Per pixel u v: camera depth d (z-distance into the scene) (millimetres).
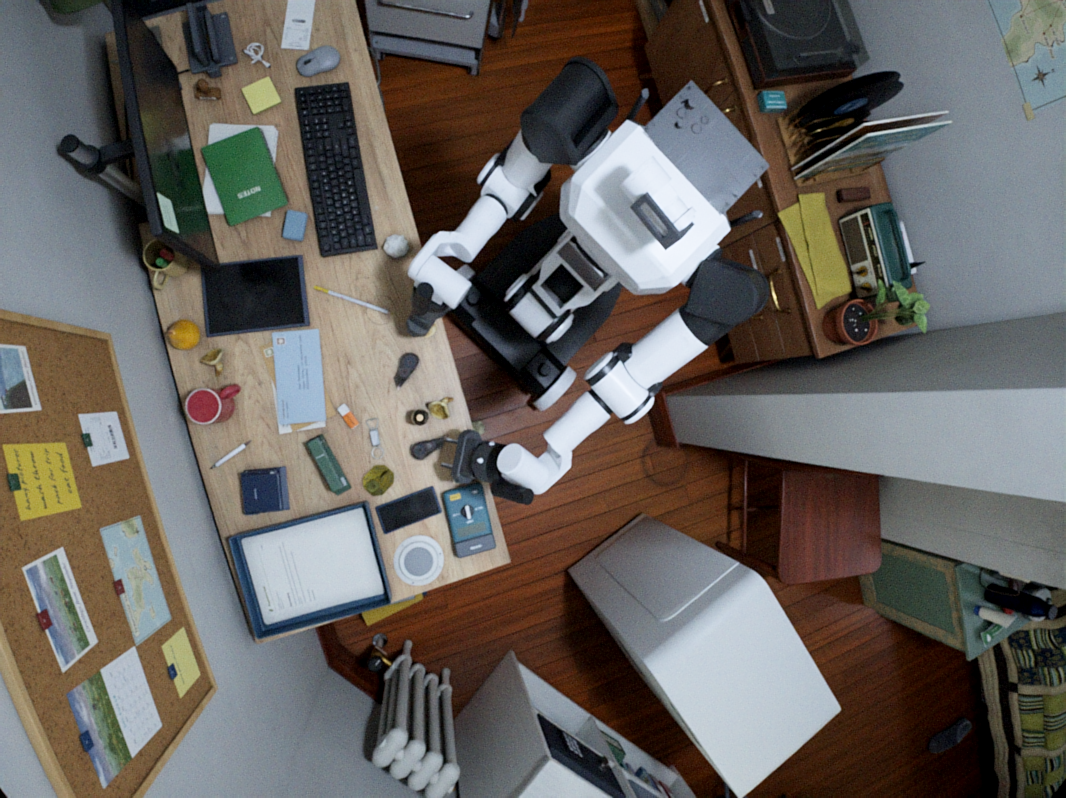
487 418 2190
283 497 1342
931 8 1394
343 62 1397
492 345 2009
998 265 1459
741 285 936
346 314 1385
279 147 1365
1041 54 1140
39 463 749
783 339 1836
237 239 1343
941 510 1889
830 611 2437
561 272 1470
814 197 1666
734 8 1607
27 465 721
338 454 1373
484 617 2168
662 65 2048
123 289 1191
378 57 2111
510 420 2206
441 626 2138
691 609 1472
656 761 2193
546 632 2209
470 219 1176
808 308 1666
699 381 2189
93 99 1213
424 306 1147
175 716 895
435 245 1138
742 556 2129
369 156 1404
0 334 726
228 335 1334
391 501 1384
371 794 1449
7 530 645
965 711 2580
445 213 2182
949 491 1836
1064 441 736
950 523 1860
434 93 2186
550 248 2077
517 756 1598
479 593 2167
